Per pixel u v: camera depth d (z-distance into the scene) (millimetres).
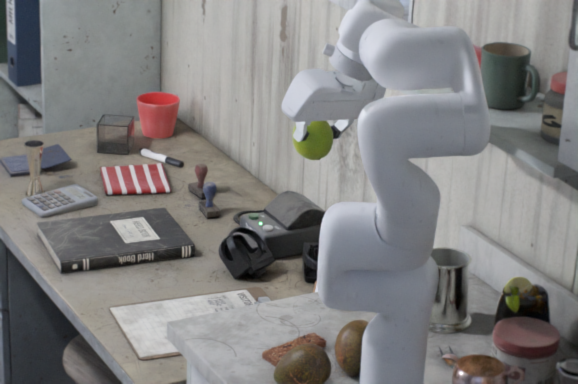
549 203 2695
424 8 2958
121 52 4079
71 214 3477
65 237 3288
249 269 3176
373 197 3240
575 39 2194
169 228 3351
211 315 2716
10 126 4647
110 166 3754
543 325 2538
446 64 2077
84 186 3631
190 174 3725
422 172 2065
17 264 3553
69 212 3487
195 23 3912
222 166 3781
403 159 2027
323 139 2516
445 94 2041
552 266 2714
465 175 2918
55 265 3226
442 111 2015
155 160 3802
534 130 2485
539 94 2655
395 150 2012
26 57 4230
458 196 2950
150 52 4119
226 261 3195
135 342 2918
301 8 3398
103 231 3324
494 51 2606
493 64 2545
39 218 3449
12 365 3643
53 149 3777
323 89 2419
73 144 3883
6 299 3575
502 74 2544
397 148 2013
